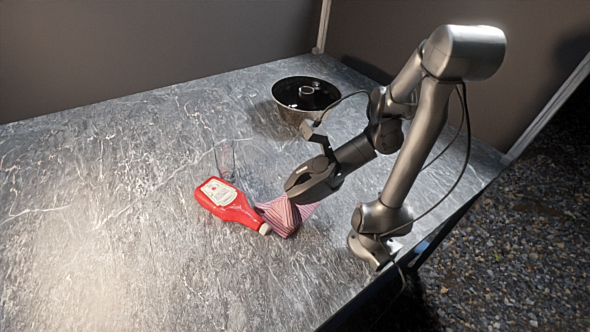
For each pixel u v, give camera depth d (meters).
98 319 0.516
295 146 0.914
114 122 0.934
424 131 0.424
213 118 0.992
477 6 0.872
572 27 0.726
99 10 0.858
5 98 0.849
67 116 0.939
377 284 1.214
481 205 1.891
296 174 0.621
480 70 0.346
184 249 0.627
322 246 0.658
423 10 1.005
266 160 0.856
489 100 0.943
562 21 0.737
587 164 2.303
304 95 0.947
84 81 0.945
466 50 0.331
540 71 0.809
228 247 0.639
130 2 0.892
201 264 0.605
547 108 0.804
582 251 1.681
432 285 1.466
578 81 0.733
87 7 0.837
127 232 0.647
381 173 0.852
